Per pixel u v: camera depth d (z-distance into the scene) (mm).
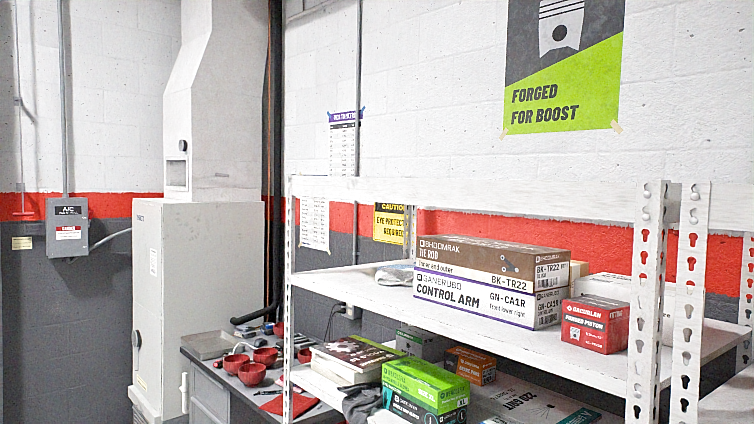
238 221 3006
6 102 2855
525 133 1808
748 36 1315
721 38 1358
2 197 2869
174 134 3047
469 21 1991
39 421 3056
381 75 2399
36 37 2924
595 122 1614
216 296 2949
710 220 790
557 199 983
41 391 3050
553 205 989
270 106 3228
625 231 1554
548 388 1769
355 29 2541
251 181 3092
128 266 3306
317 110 2821
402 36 2282
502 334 1141
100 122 3151
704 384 1409
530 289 1159
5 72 2845
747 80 1318
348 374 1617
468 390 1401
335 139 2696
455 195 1179
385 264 2020
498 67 1891
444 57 2094
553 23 1718
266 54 3104
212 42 2886
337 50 2662
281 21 3037
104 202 3192
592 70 1619
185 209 2801
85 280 3154
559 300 1236
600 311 1029
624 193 886
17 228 2921
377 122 2430
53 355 3075
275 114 3061
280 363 2488
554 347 1063
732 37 1340
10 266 2912
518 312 1201
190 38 3126
